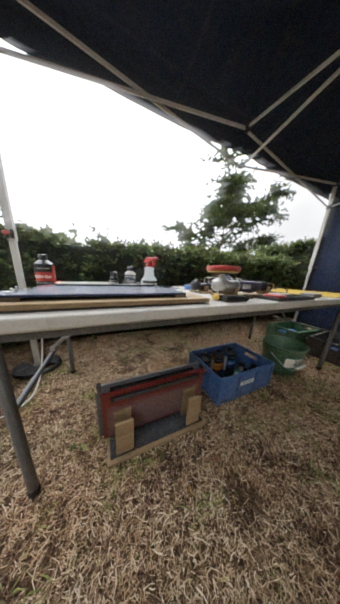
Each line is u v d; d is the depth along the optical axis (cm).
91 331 33.9
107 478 47.3
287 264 221.5
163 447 56.3
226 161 765.2
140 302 37.4
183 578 32.1
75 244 133.1
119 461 50.6
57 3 64.8
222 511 41.4
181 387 64.3
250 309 49.2
